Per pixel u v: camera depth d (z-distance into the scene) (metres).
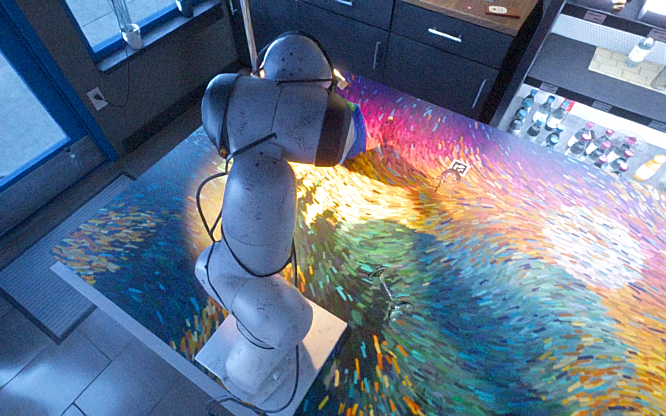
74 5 3.412
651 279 1.086
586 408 0.889
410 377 0.924
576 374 0.933
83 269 1.081
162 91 2.357
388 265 1.101
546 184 1.289
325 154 0.499
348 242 1.145
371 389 0.907
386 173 1.309
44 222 2.048
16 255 1.927
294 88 0.496
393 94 1.562
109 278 1.066
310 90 0.503
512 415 0.879
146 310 1.013
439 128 1.445
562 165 1.342
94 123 2.068
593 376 0.931
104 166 2.282
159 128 2.460
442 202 1.238
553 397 0.902
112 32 3.161
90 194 2.163
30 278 1.850
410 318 1.010
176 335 0.976
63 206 2.112
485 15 1.637
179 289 1.049
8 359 1.635
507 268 1.101
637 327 1.004
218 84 0.484
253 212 0.474
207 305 1.023
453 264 1.106
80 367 1.620
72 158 2.072
